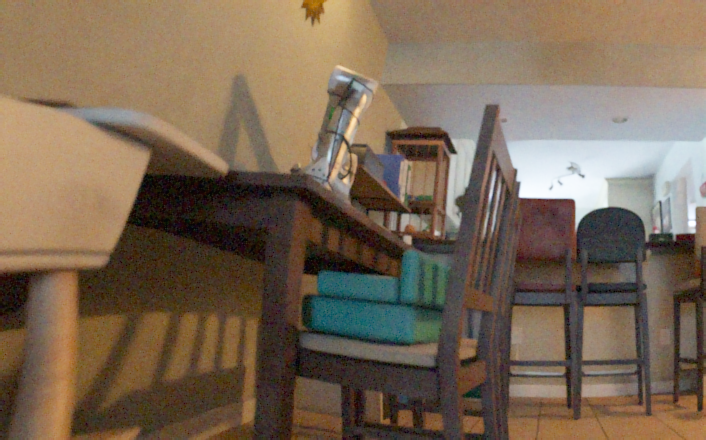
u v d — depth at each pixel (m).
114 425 0.953
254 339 1.501
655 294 3.251
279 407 0.630
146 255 1.020
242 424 1.331
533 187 6.681
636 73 3.300
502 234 1.241
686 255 3.372
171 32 1.106
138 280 0.994
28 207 0.428
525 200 2.519
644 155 5.525
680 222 5.158
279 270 0.727
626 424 1.986
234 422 1.295
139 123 0.503
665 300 3.234
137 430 0.498
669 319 3.179
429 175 3.993
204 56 1.277
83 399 0.895
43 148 0.436
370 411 1.709
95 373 0.908
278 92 1.828
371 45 2.983
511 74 3.259
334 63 2.420
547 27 3.221
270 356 0.664
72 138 0.458
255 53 1.615
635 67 3.320
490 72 3.260
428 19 3.096
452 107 3.555
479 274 1.007
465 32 3.254
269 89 1.748
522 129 3.944
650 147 5.292
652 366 3.038
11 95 0.772
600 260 2.485
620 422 2.041
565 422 2.075
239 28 1.479
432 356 0.757
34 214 0.432
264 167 1.716
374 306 0.848
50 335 0.450
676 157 5.089
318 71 2.226
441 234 3.352
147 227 0.941
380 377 0.741
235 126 1.496
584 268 2.466
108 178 0.496
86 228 0.473
